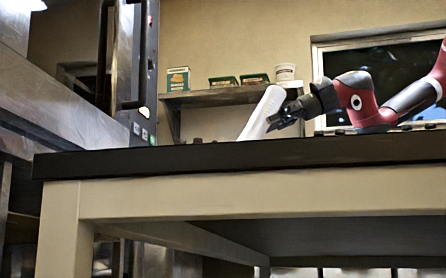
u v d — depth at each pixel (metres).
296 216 0.600
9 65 0.887
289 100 3.602
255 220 1.045
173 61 3.897
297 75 3.644
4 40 0.880
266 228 1.192
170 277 2.198
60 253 0.611
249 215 0.592
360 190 0.557
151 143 1.520
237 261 1.733
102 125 1.208
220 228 1.192
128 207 0.607
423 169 0.550
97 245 1.913
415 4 3.575
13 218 1.022
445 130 0.545
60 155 0.631
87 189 0.624
